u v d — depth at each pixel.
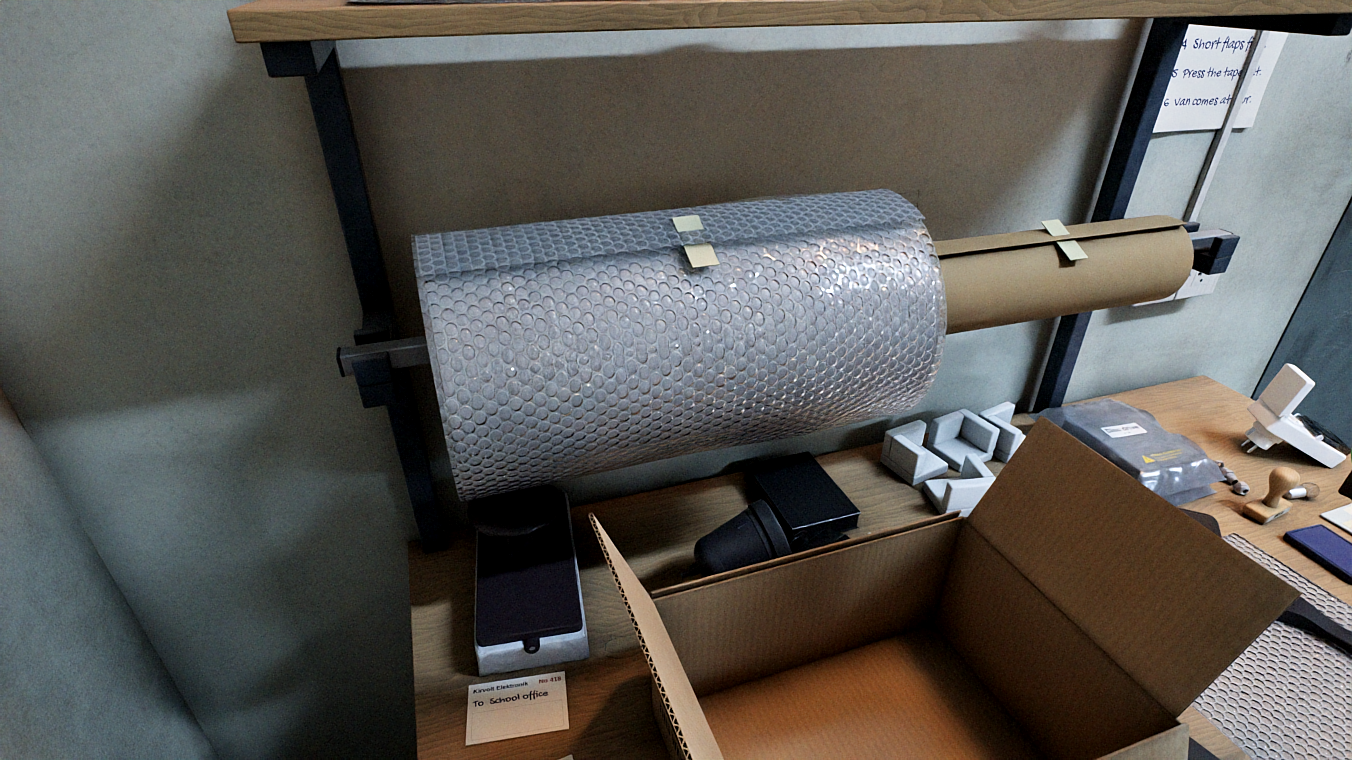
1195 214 1.114
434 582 0.886
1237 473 1.074
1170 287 0.857
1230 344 1.331
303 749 1.099
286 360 0.790
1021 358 1.168
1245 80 1.009
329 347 0.798
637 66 0.751
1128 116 0.954
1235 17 0.811
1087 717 0.629
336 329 0.791
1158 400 1.251
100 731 0.773
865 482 1.055
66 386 0.731
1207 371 1.352
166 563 0.867
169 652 0.933
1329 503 1.016
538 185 0.782
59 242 0.666
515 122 0.741
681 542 0.947
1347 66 1.070
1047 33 0.884
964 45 0.857
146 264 0.698
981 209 0.989
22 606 0.685
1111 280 0.815
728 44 0.769
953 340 1.099
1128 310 1.193
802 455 1.063
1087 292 0.812
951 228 0.990
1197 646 0.544
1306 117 1.097
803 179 0.880
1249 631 0.520
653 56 0.751
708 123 0.807
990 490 0.721
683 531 0.965
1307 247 1.258
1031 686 0.689
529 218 0.797
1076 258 0.781
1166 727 0.553
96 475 0.787
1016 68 0.895
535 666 0.777
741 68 0.787
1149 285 0.840
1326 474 1.073
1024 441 0.701
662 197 0.834
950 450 1.095
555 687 0.757
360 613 1.001
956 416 1.101
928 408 1.158
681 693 0.486
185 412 0.783
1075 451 0.657
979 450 1.095
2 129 0.612
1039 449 0.686
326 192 0.717
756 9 0.521
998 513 0.707
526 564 0.839
